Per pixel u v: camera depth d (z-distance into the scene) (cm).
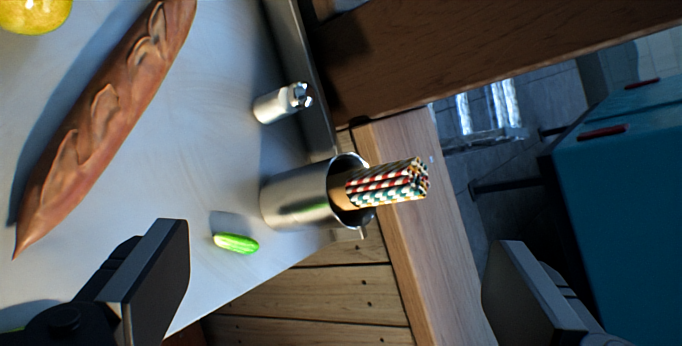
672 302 222.8
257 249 53.1
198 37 54.1
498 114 152.1
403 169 44.1
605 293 240.8
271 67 61.7
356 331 72.1
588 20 41.7
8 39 39.8
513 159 348.0
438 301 62.5
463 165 288.7
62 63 42.7
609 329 244.9
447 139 156.0
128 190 45.0
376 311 68.3
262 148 58.1
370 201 48.1
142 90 44.5
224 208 52.5
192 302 47.6
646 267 225.3
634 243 225.5
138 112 44.3
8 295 36.6
